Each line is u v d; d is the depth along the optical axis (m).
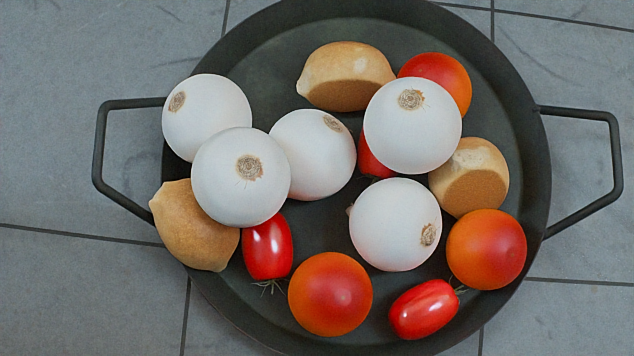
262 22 0.731
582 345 0.670
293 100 0.731
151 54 0.745
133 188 0.709
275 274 0.649
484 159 0.623
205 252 0.628
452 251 0.640
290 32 0.750
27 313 0.677
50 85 0.737
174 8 0.759
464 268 0.630
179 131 0.635
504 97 0.725
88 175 0.713
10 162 0.716
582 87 0.737
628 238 0.696
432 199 0.637
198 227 0.621
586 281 0.686
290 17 0.740
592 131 0.725
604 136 0.724
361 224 0.628
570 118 0.728
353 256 0.692
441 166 0.639
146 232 0.698
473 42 0.727
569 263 0.691
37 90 0.736
